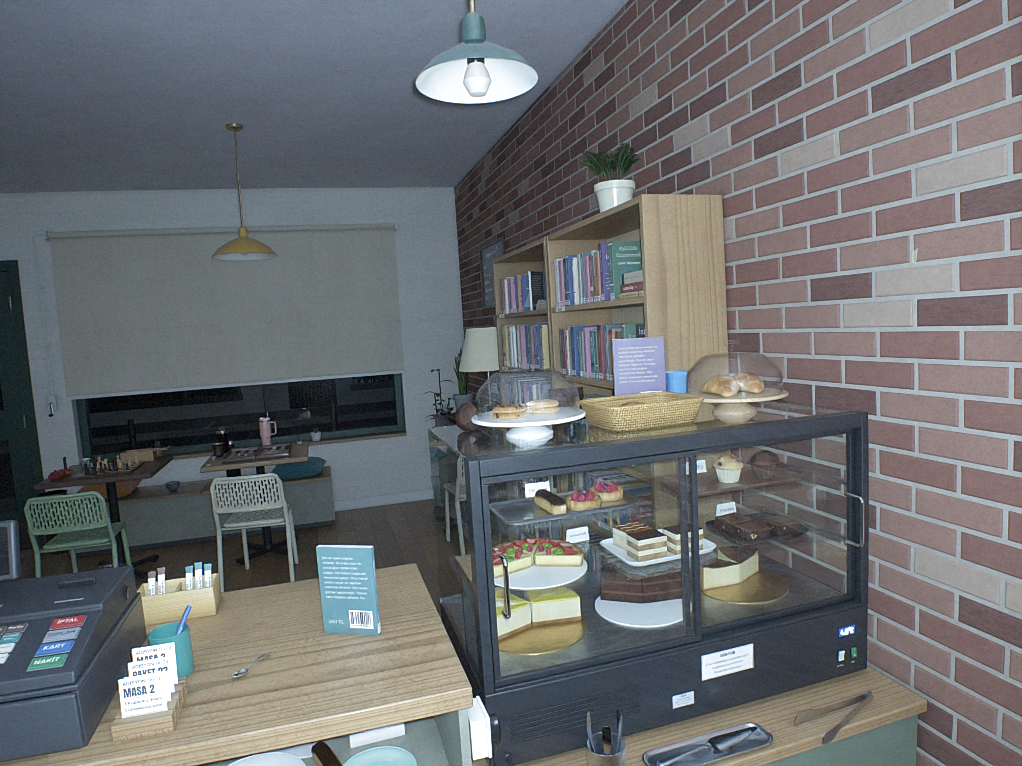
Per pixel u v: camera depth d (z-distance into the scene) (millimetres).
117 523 4109
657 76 2431
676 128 2345
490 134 4342
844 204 1632
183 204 5270
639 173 2633
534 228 3913
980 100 1264
